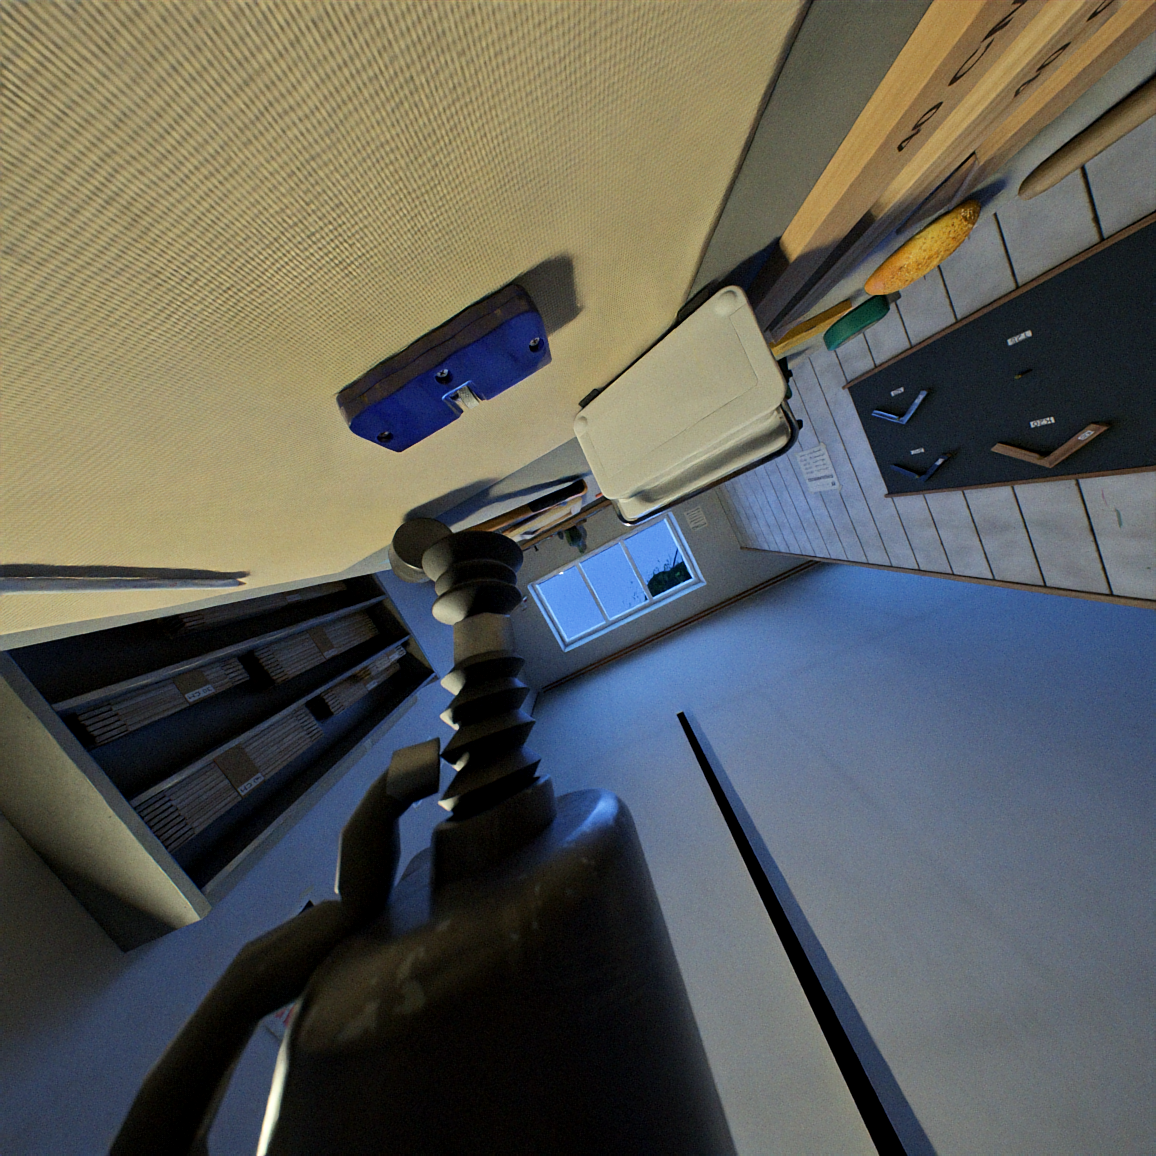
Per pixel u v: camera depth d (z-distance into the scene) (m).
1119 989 0.611
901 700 1.342
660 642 2.976
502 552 0.060
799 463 1.654
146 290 0.063
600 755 1.942
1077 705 1.040
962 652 1.407
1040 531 0.896
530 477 0.374
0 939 0.549
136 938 0.632
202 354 0.079
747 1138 0.653
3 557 0.107
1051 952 0.678
